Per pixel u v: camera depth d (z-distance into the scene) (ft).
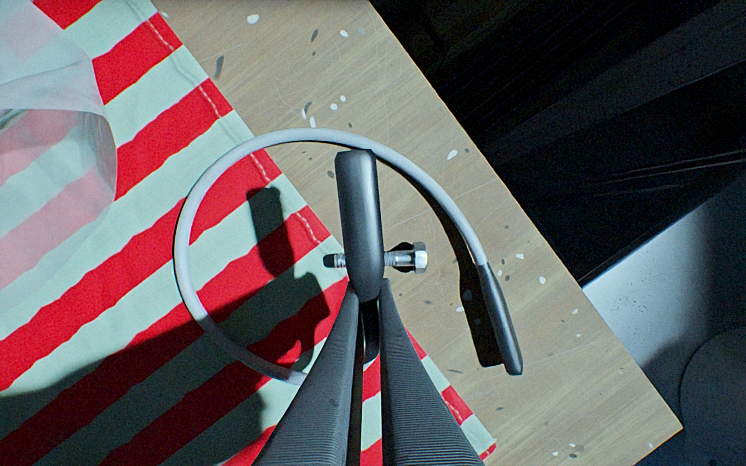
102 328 0.420
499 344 0.399
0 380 0.420
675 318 1.055
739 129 3.193
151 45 0.407
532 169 3.383
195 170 0.414
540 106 3.358
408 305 0.429
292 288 0.422
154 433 0.427
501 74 3.007
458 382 0.434
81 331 0.420
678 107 3.384
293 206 0.418
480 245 0.402
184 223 0.401
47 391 0.422
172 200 0.415
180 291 0.420
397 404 0.169
